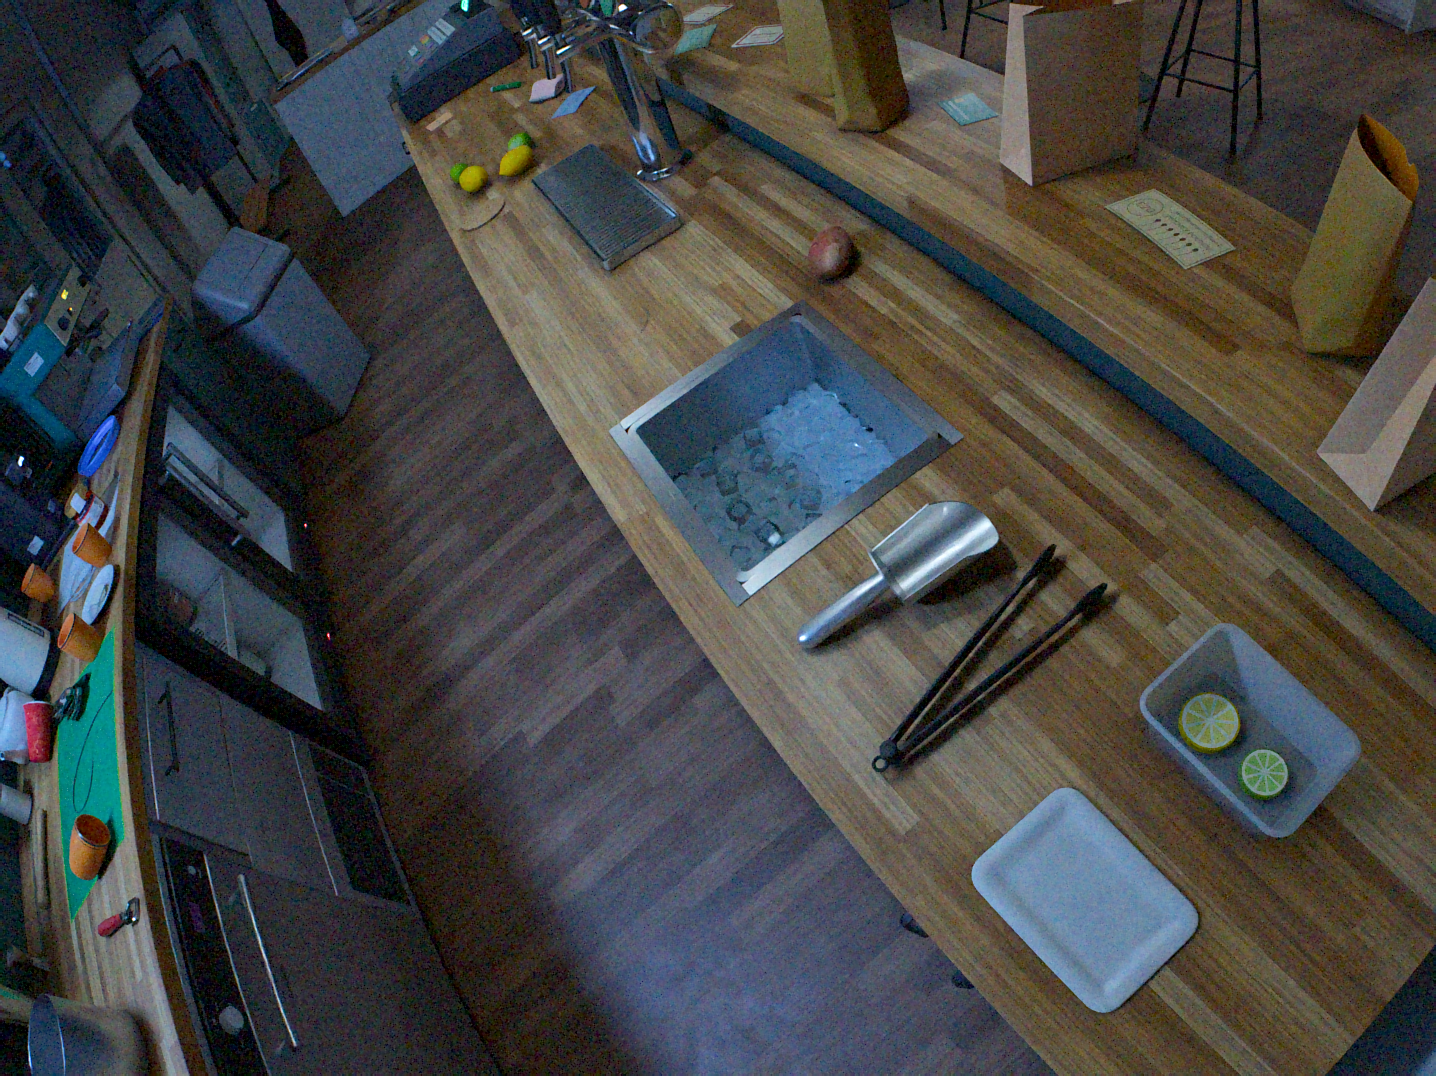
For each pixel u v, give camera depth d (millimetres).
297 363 1874
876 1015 1441
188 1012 566
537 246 1082
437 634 1786
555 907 1502
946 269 998
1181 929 648
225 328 1590
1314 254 669
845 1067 1394
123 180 1677
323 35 3366
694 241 1051
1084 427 877
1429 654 761
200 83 1852
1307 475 657
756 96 972
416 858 1527
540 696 1715
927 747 721
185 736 893
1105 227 799
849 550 809
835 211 1067
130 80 1748
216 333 1586
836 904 1533
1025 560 804
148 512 976
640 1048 1386
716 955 1479
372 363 2294
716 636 767
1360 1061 866
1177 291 753
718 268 1017
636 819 1596
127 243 1722
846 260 974
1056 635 769
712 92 1004
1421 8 3249
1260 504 835
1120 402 894
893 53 843
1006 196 826
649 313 981
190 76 1768
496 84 1478
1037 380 908
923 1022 1437
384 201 2905
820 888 1546
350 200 2868
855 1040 1418
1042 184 837
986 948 646
